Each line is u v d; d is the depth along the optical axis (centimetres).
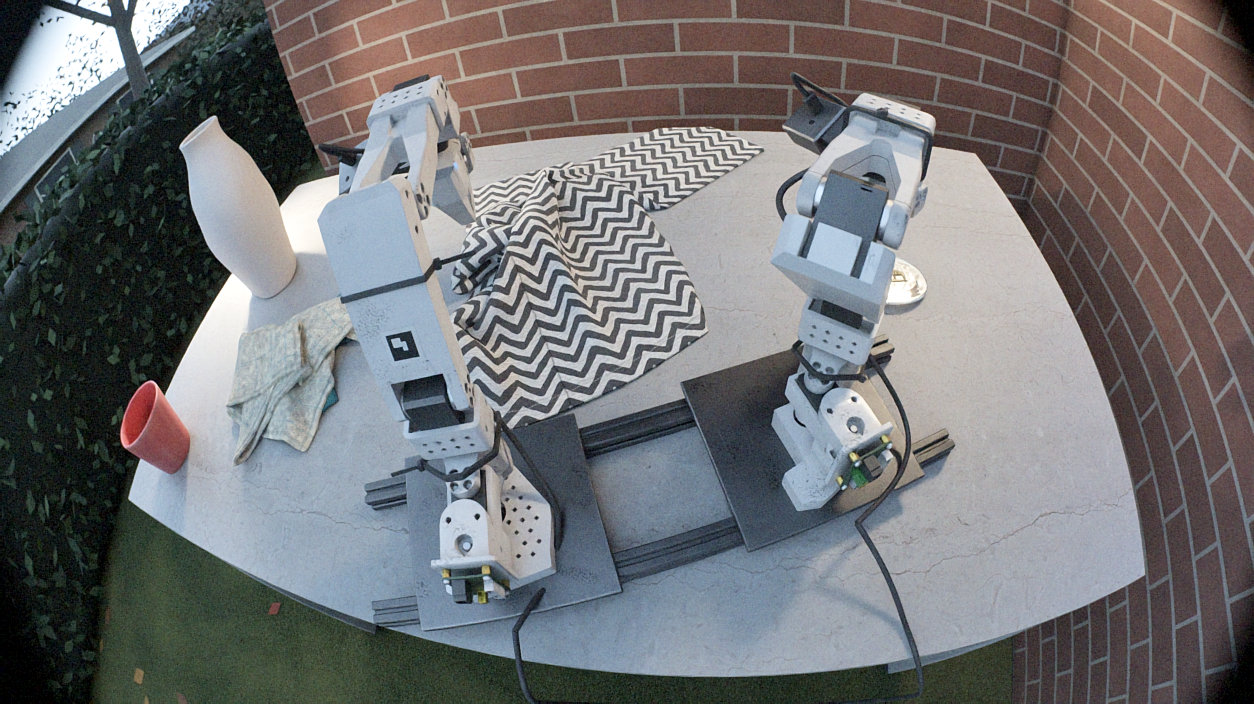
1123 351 59.4
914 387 44.6
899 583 33.6
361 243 24.2
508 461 37.5
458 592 27.6
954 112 80.5
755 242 59.2
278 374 49.8
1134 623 39.6
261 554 39.0
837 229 20.3
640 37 79.1
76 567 79.4
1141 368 53.3
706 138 74.9
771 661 31.6
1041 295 49.9
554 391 48.2
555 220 59.7
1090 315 70.8
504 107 91.4
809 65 79.7
